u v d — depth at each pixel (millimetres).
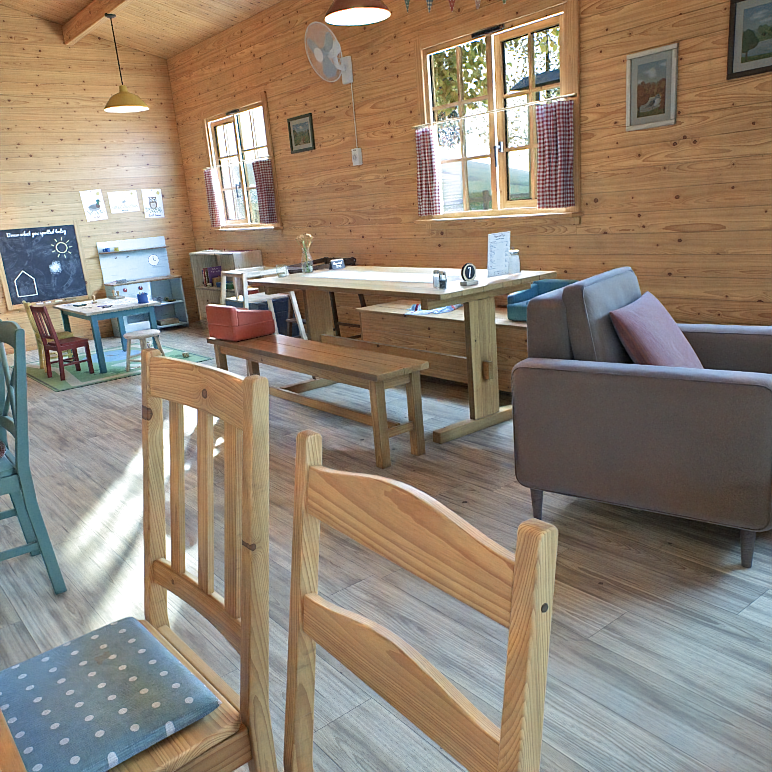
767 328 2653
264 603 1056
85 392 5263
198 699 1067
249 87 6535
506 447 3409
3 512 2628
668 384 2168
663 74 3555
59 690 1108
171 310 8092
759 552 2299
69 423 4475
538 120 4061
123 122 7505
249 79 6505
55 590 2406
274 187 6551
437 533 702
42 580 2517
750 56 3238
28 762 966
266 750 1098
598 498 2409
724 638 1894
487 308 3593
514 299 4058
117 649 1198
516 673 620
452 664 1876
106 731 1008
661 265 3789
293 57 5911
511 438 3526
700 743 1557
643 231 3826
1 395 2556
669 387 2166
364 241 5721
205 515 1188
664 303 3824
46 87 7028
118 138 7498
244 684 1070
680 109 3535
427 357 3959
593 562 2317
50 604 2353
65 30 6976
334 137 5723
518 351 4018
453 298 3432
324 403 3765
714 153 3455
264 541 1040
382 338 4973
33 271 7177
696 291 3673
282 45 5993
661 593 2117
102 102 7354
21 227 7049
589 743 1579
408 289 3454
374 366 3270
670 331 2556
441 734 714
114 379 5597
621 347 2556
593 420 2335
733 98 3337
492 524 2637
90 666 1160
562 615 2048
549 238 4309
